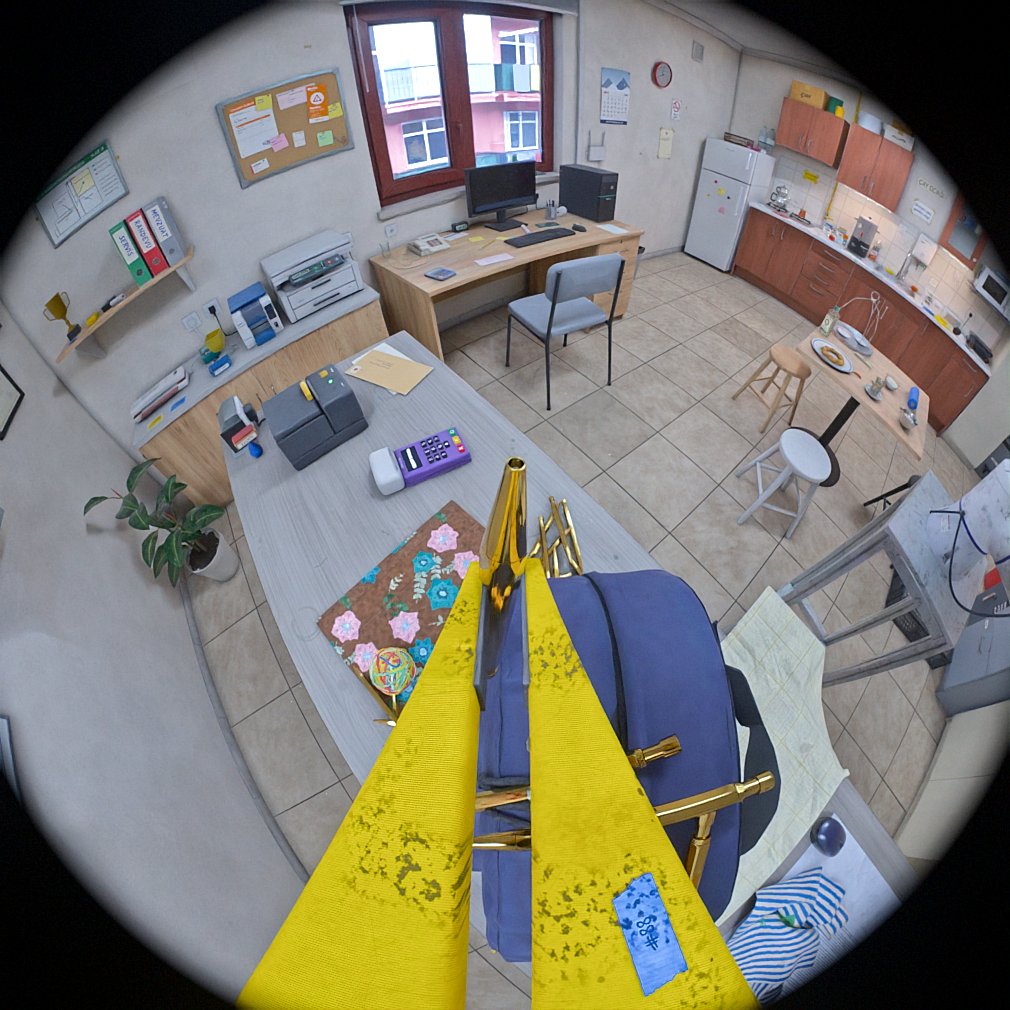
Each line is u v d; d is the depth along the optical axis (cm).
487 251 174.3
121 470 142.1
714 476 183.2
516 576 8.3
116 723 67.8
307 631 57.8
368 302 160.1
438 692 6.4
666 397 213.8
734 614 146.0
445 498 69.9
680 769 13.9
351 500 70.8
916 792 79.9
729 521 169.4
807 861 31.2
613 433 199.9
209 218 110.3
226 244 126.0
